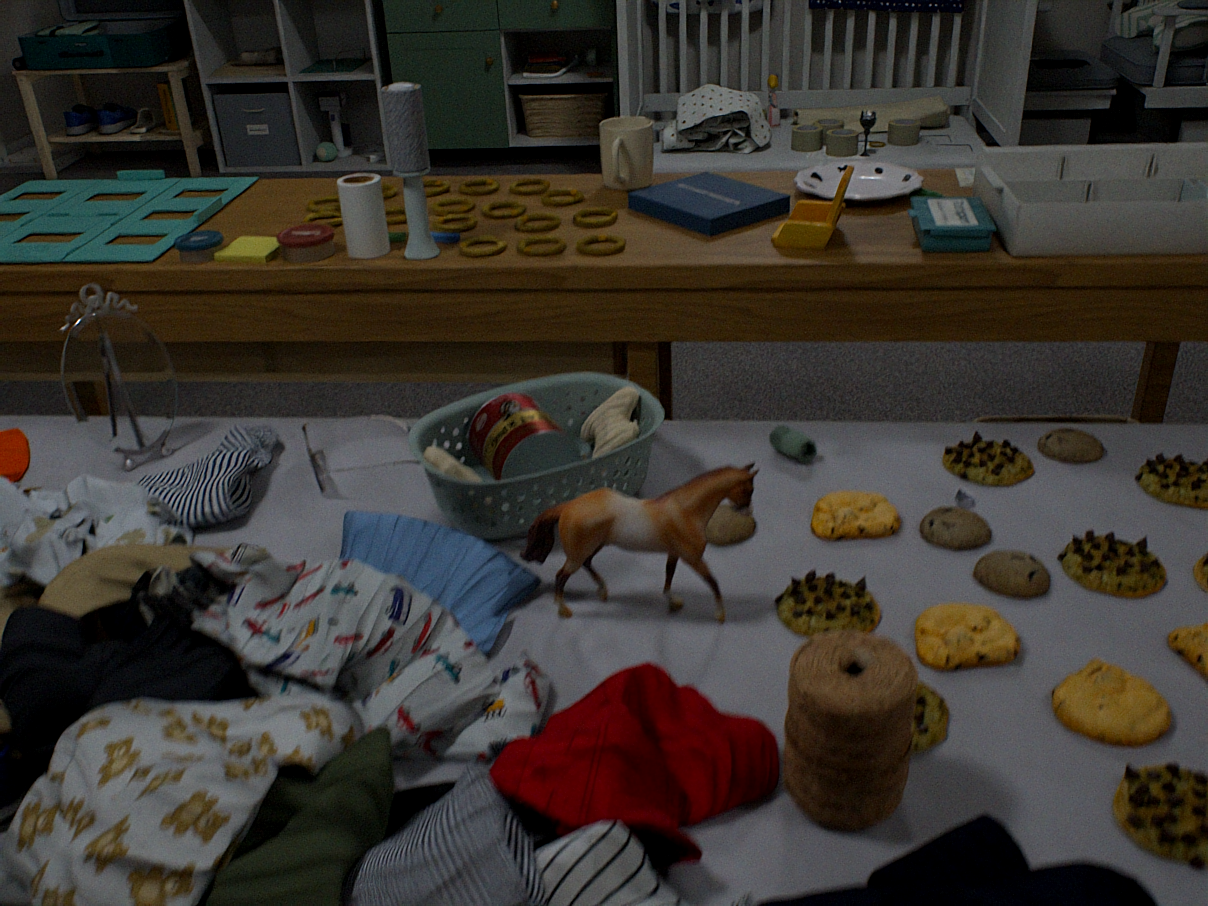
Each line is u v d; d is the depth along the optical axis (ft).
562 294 4.871
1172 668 3.201
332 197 5.733
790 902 2.412
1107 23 14.943
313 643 2.996
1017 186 4.904
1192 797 2.727
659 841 2.678
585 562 3.495
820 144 13.785
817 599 3.444
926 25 15.166
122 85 16.613
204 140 15.755
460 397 9.234
